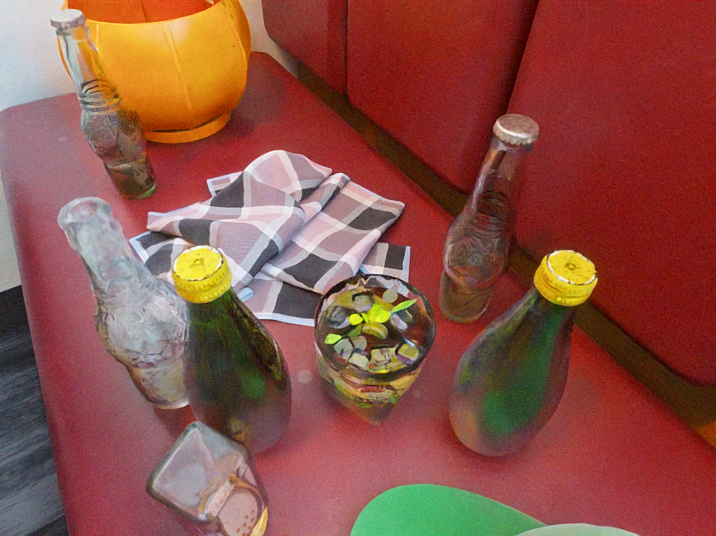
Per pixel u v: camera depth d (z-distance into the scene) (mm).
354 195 559
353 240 484
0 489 752
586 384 396
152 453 349
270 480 338
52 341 417
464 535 298
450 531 299
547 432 367
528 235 452
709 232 307
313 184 547
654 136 314
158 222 490
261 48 870
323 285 439
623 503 333
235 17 562
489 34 401
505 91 432
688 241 321
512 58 408
